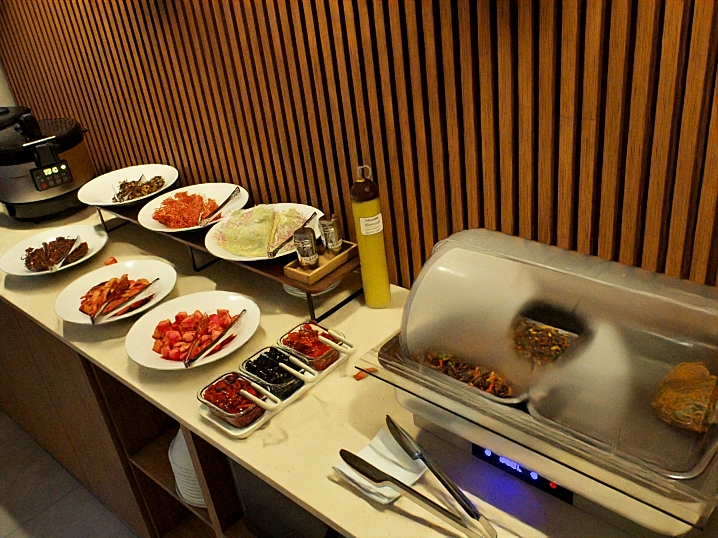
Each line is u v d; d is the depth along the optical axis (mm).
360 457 1262
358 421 1366
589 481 1014
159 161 2367
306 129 1773
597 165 1278
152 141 2338
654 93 1150
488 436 1127
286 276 1686
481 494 1172
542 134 1310
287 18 1638
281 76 1745
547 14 1199
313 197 1874
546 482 1140
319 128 1746
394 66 1481
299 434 1354
